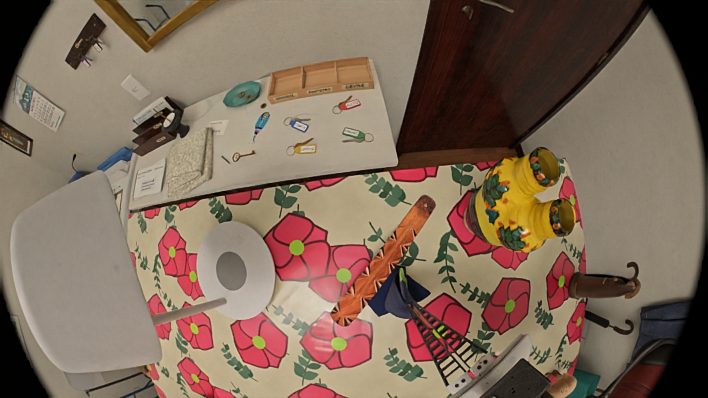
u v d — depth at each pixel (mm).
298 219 356
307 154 468
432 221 338
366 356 290
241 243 336
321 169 456
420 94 724
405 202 349
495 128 999
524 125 938
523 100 711
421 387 263
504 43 428
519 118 871
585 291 211
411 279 310
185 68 425
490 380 108
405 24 426
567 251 289
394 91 723
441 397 251
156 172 497
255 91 532
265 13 348
